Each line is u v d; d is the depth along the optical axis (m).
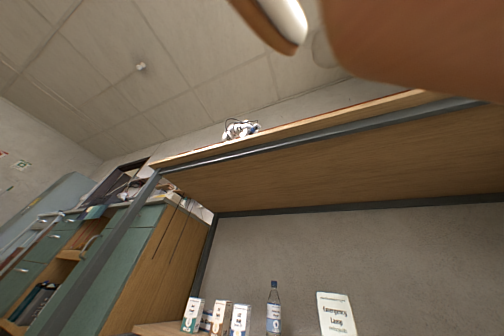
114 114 2.745
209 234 1.091
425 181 0.658
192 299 0.684
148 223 0.840
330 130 0.493
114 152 3.624
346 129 0.468
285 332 0.679
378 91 1.507
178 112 2.560
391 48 0.063
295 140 0.529
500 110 0.409
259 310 0.764
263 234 1.013
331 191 0.798
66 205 2.569
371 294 0.653
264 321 0.730
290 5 0.099
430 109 0.398
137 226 0.861
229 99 2.282
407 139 0.509
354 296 0.669
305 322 0.675
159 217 0.848
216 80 2.092
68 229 1.176
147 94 2.370
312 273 0.778
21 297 0.885
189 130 2.836
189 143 2.519
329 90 1.882
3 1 1.697
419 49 0.061
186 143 2.570
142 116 2.709
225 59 1.887
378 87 1.548
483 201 0.657
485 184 0.631
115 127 2.990
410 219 0.766
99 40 1.883
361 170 0.650
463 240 0.651
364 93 1.573
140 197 0.683
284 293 0.770
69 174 2.762
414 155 0.557
